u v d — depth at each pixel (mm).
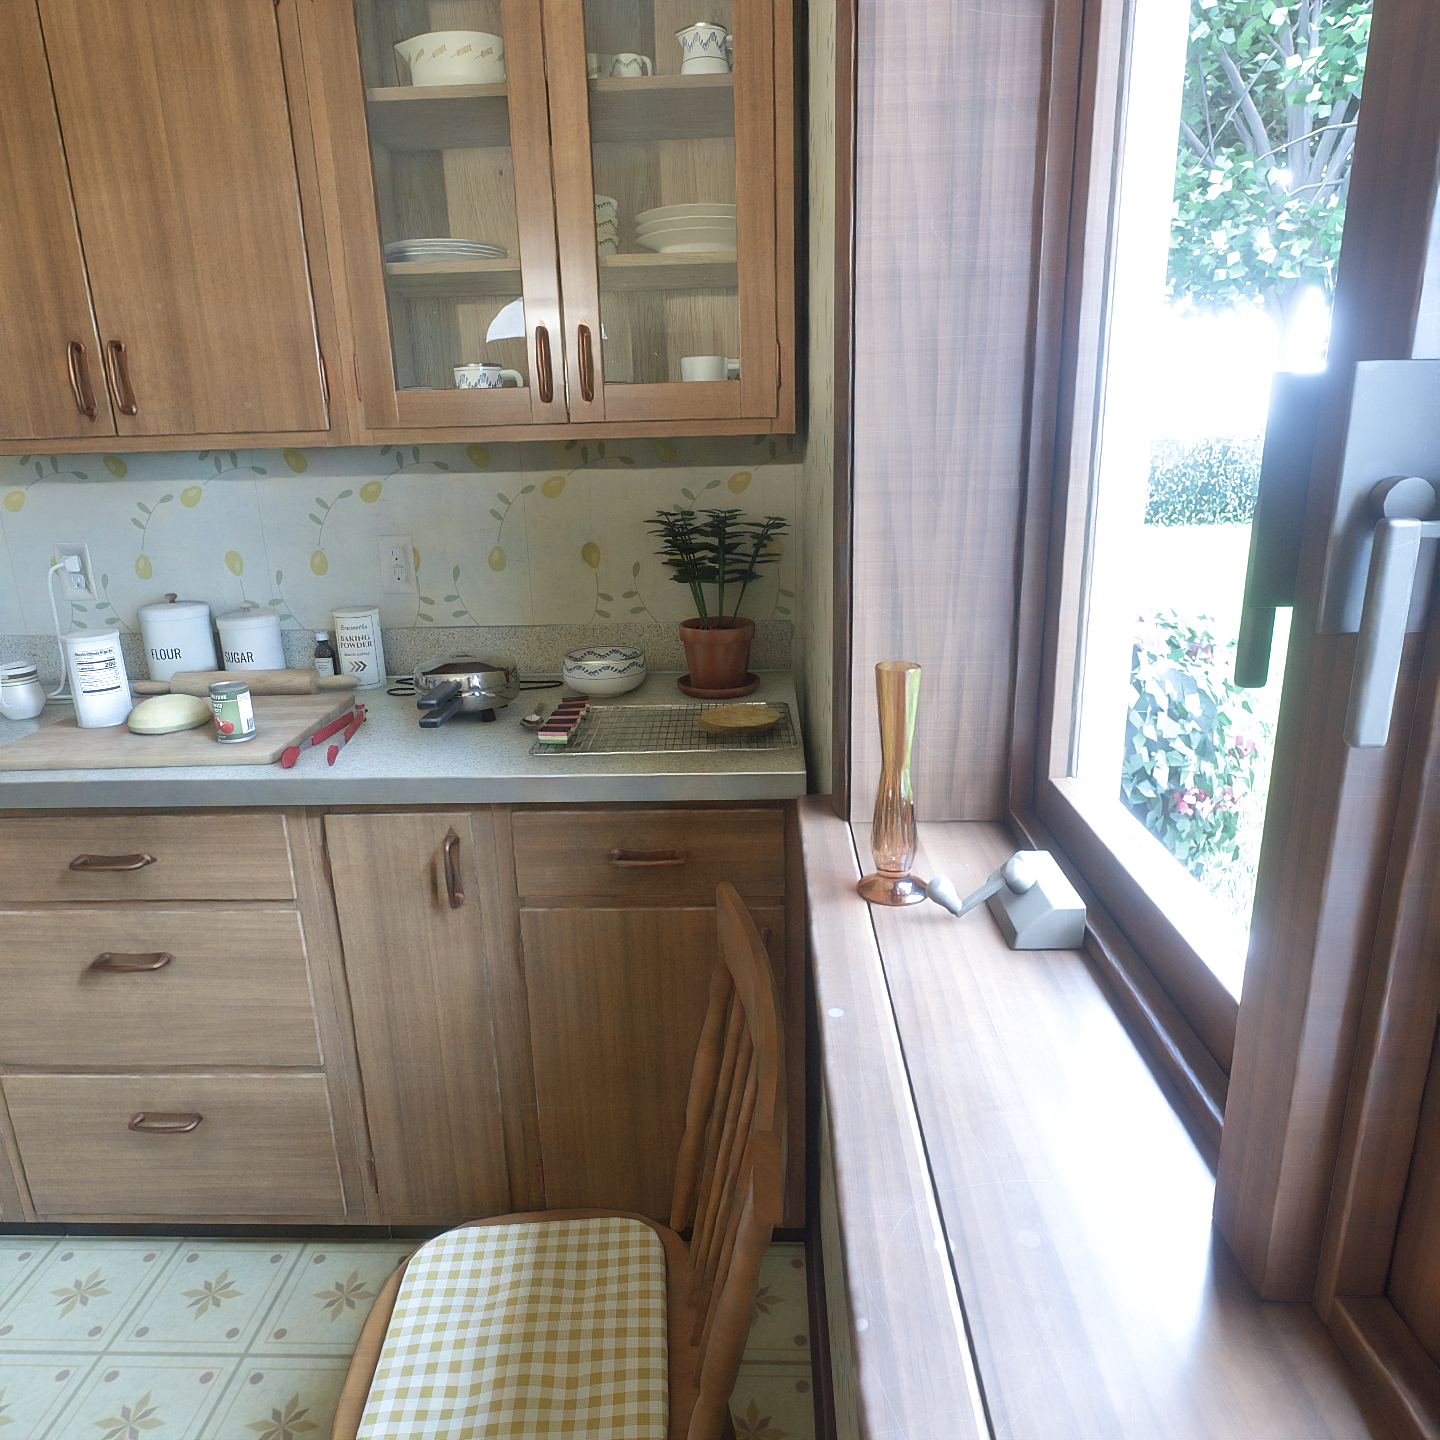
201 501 1956
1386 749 360
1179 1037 586
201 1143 1636
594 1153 1612
